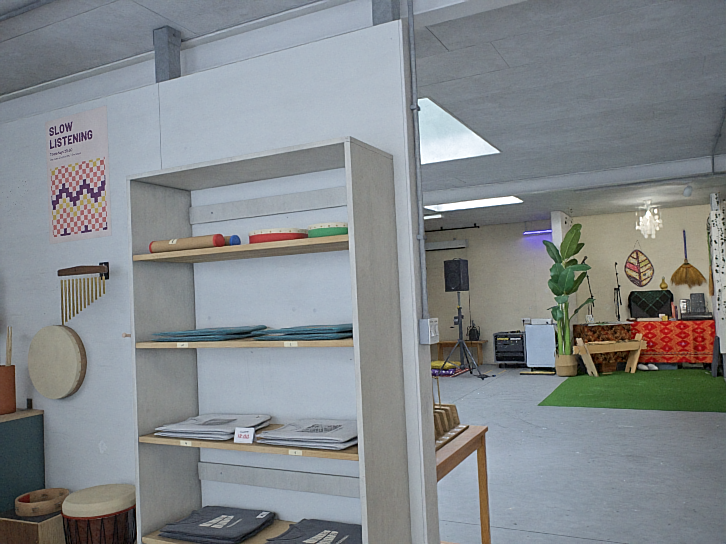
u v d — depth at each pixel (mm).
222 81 2514
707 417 6051
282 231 2061
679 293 9946
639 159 6041
